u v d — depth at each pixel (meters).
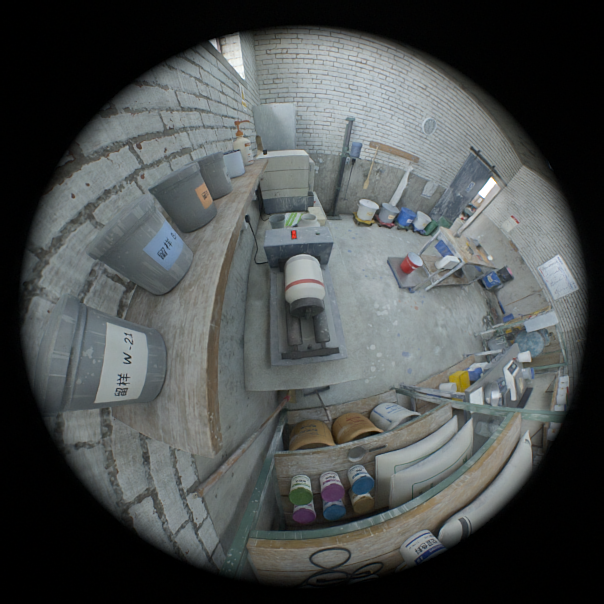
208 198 0.168
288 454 0.464
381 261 1.969
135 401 0.059
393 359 1.359
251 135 0.625
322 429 0.838
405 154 1.195
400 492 0.209
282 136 0.768
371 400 1.103
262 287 0.745
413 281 1.686
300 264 0.442
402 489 0.214
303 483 0.343
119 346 0.052
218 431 0.088
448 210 1.984
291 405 1.175
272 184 0.808
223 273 0.153
